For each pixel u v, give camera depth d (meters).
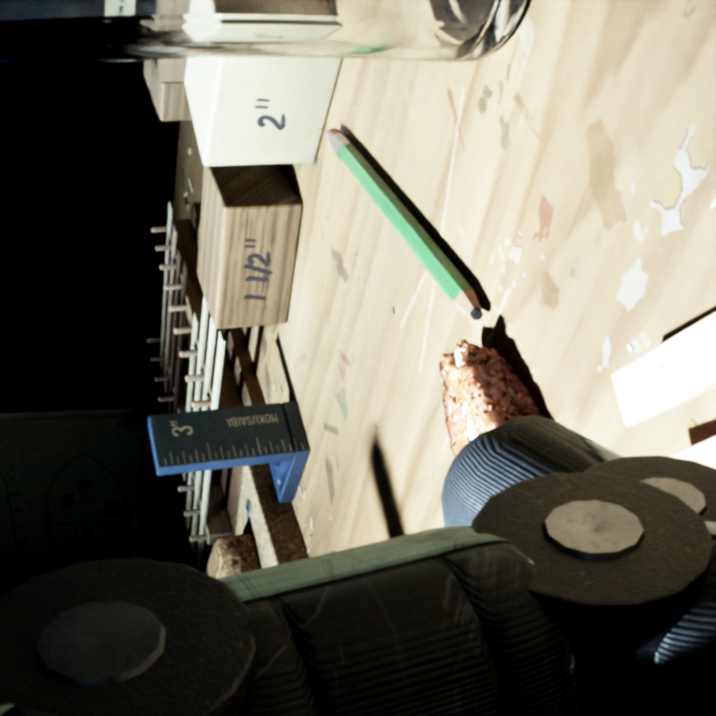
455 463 0.130
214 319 0.457
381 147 0.336
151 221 2.858
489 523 0.080
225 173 0.442
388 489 0.359
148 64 0.635
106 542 1.041
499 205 0.258
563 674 0.068
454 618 0.068
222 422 0.451
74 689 0.059
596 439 0.223
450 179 0.285
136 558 0.074
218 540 0.502
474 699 0.066
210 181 0.441
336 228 0.390
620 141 0.202
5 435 0.877
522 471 0.119
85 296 2.256
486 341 0.273
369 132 0.346
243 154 0.392
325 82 0.371
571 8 0.213
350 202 0.372
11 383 3.251
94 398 2.519
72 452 0.917
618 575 0.072
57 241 2.532
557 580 0.072
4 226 2.538
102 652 0.063
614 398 0.214
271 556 0.475
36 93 2.171
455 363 0.261
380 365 0.356
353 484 0.398
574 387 0.230
